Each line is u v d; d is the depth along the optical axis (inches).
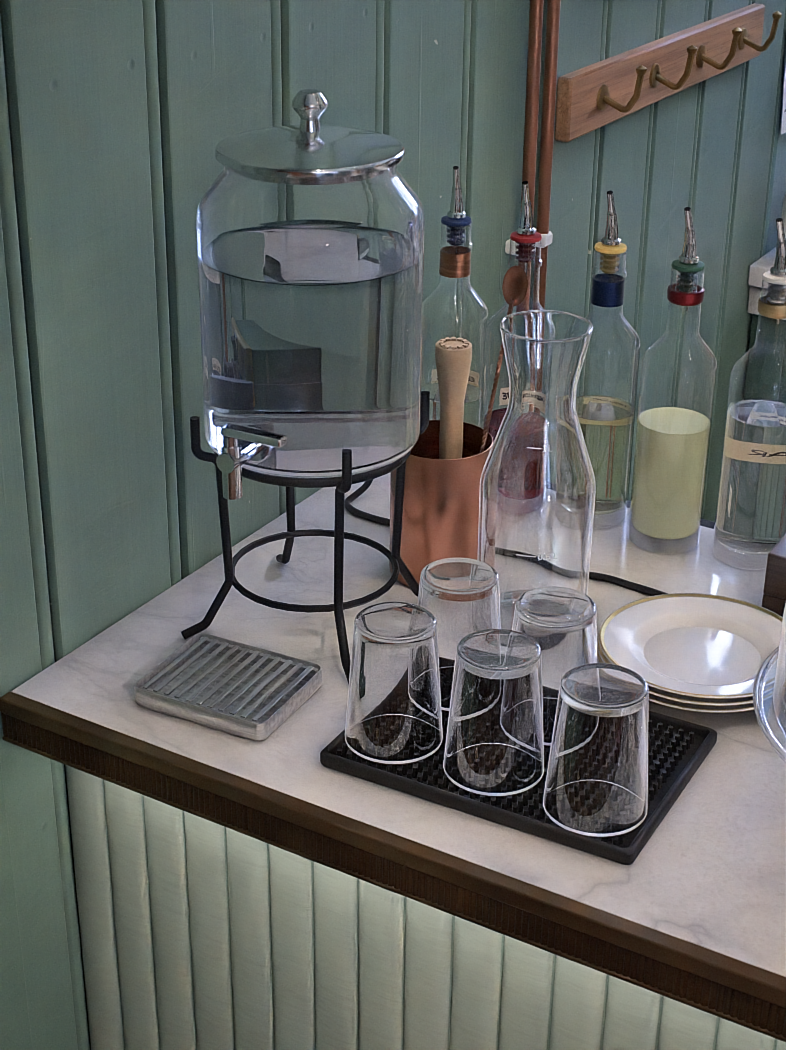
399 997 52.54
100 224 52.10
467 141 71.81
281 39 58.51
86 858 57.95
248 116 57.43
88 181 51.14
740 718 52.49
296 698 52.30
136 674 54.46
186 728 51.66
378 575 60.77
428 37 66.55
